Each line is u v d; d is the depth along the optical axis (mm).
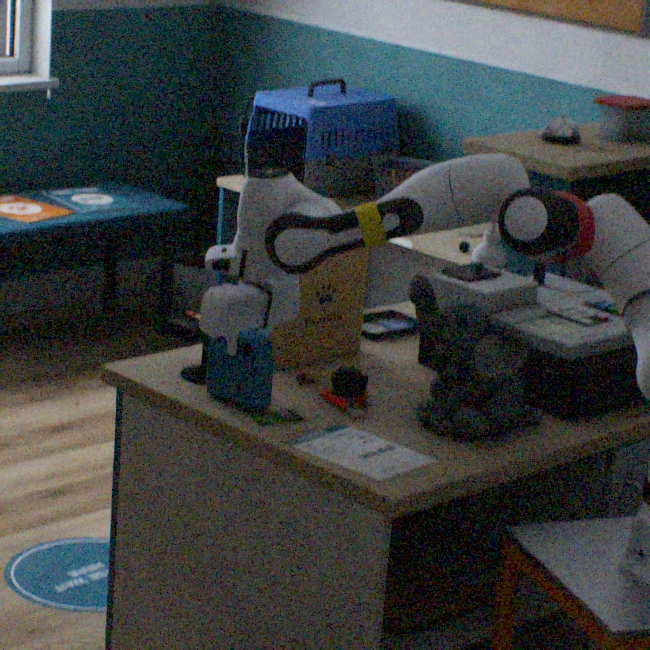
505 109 5460
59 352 5733
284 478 2969
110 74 6108
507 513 3371
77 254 6209
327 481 2894
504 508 3374
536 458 3023
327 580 2929
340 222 2888
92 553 4323
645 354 2697
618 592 2750
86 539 4396
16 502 4581
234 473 3062
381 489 2828
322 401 3197
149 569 3278
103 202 5793
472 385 3059
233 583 3107
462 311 3048
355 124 5560
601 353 3243
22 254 6048
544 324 3280
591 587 2760
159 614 3275
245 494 3048
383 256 5893
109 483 4745
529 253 2800
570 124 3948
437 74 5639
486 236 3795
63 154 6059
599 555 2877
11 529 4422
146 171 6326
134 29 6129
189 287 6177
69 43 5959
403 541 3443
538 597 3252
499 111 5478
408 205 2871
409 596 3190
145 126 6271
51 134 6003
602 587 2763
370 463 2927
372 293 5955
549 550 2881
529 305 3400
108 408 5282
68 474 4782
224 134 6414
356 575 2876
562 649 3320
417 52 5686
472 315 3046
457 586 3246
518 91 5413
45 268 6130
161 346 5869
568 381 3179
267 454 2992
